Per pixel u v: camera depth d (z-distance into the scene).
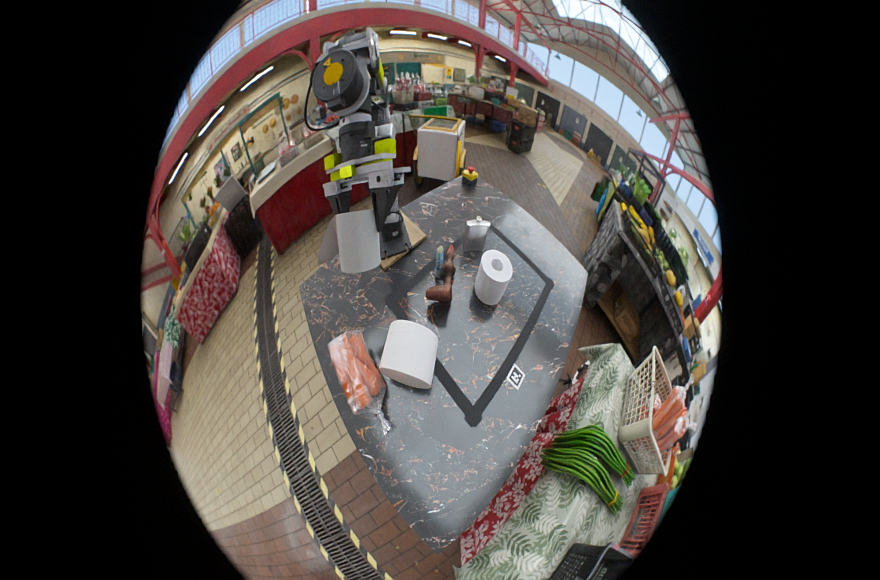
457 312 0.553
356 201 2.240
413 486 0.316
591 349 0.567
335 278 0.609
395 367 0.343
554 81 9.395
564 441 0.399
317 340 0.489
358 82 0.138
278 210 1.516
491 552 0.255
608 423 0.276
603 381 0.404
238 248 1.666
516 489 0.484
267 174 1.294
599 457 0.233
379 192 0.239
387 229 0.627
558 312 0.551
